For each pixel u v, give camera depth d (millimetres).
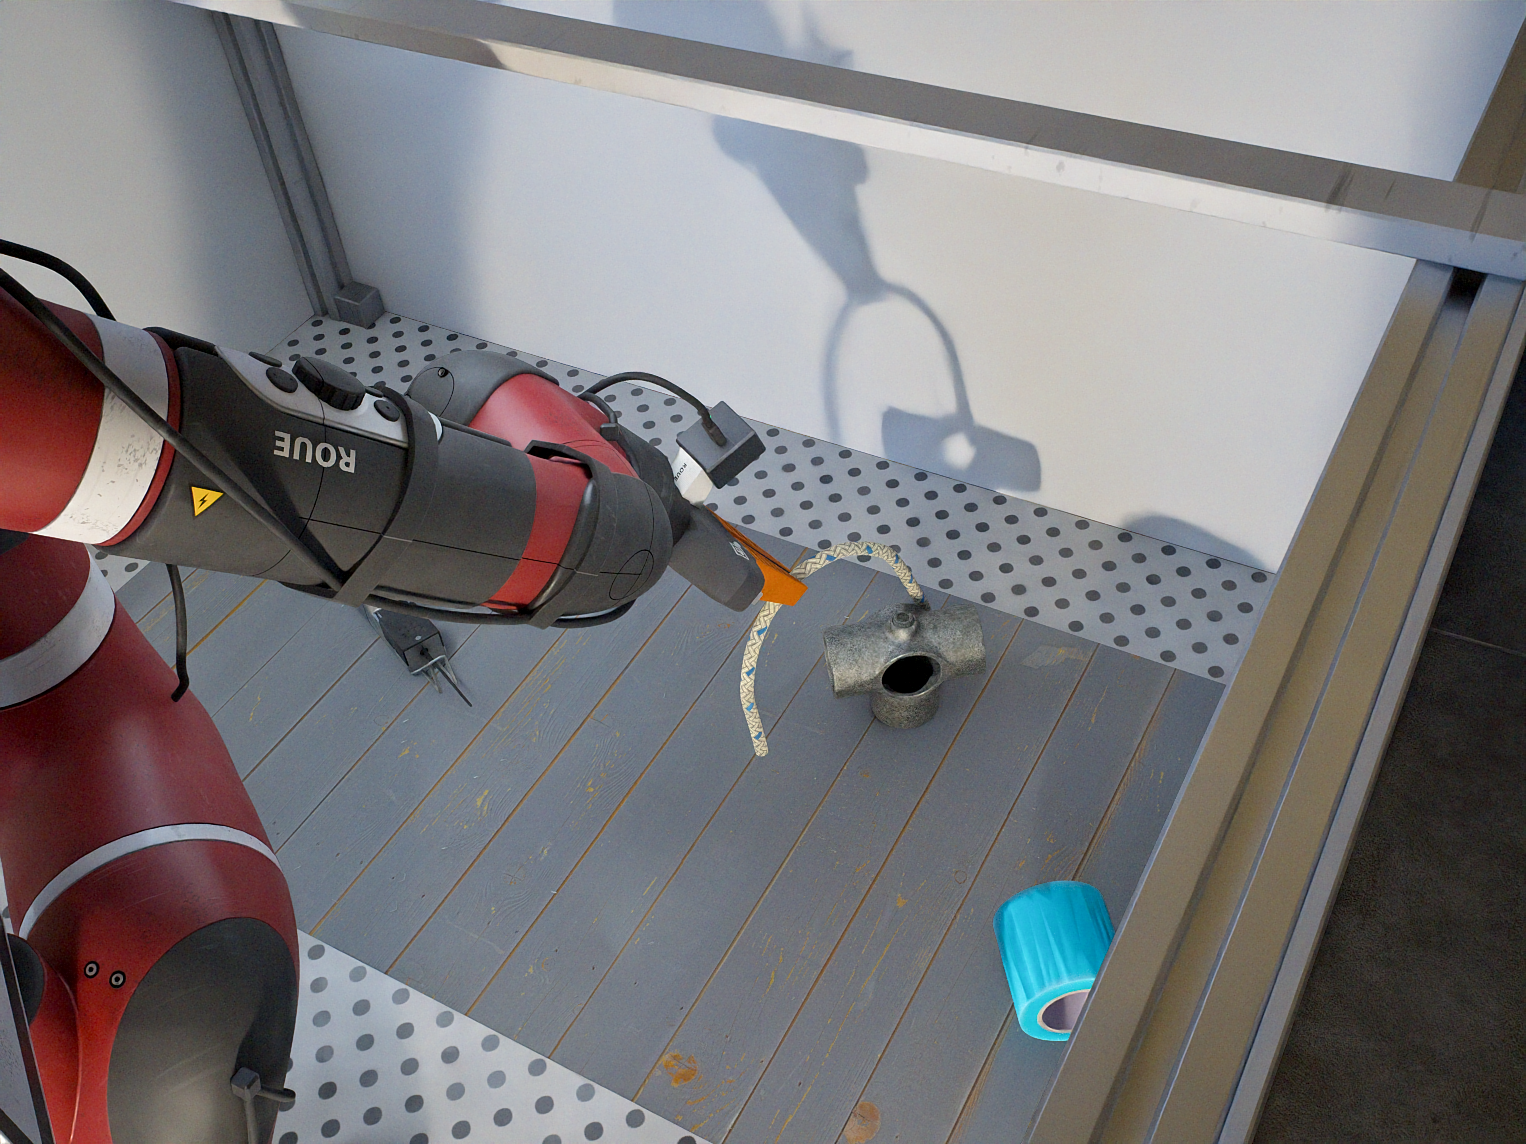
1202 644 1337
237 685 1391
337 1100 1095
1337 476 505
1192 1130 353
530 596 749
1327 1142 1819
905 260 1364
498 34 753
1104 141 637
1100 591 1392
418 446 662
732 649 1375
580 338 1658
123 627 834
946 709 1306
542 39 745
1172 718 1280
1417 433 530
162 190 1562
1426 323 559
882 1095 1065
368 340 1764
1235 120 1123
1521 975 1952
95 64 1449
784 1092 1072
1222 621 1354
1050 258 1285
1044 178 645
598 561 755
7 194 1409
